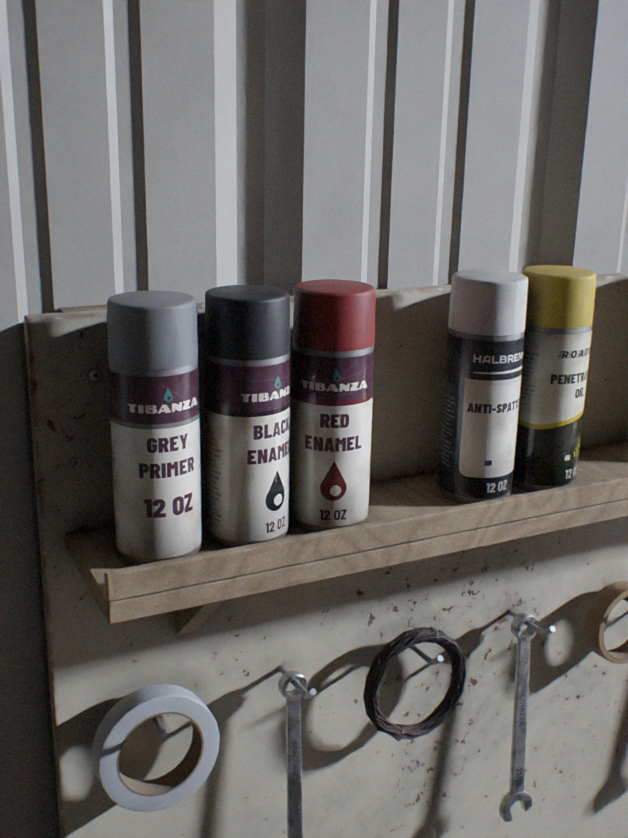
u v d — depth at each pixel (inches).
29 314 30.53
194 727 34.78
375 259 35.42
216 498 30.43
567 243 39.11
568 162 38.22
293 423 31.56
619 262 40.47
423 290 35.03
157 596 27.87
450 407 33.96
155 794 33.87
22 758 34.62
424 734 38.90
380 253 35.41
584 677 44.76
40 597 33.23
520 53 35.49
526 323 34.41
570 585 42.64
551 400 34.55
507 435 33.86
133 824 35.99
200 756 34.41
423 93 34.22
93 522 31.91
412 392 36.05
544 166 38.40
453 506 34.33
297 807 37.33
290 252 33.98
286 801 38.94
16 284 29.95
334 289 29.98
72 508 31.45
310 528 32.00
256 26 31.84
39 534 31.58
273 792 38.51
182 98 30.58
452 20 34.08
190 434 28.71
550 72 37.31
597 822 48.23
